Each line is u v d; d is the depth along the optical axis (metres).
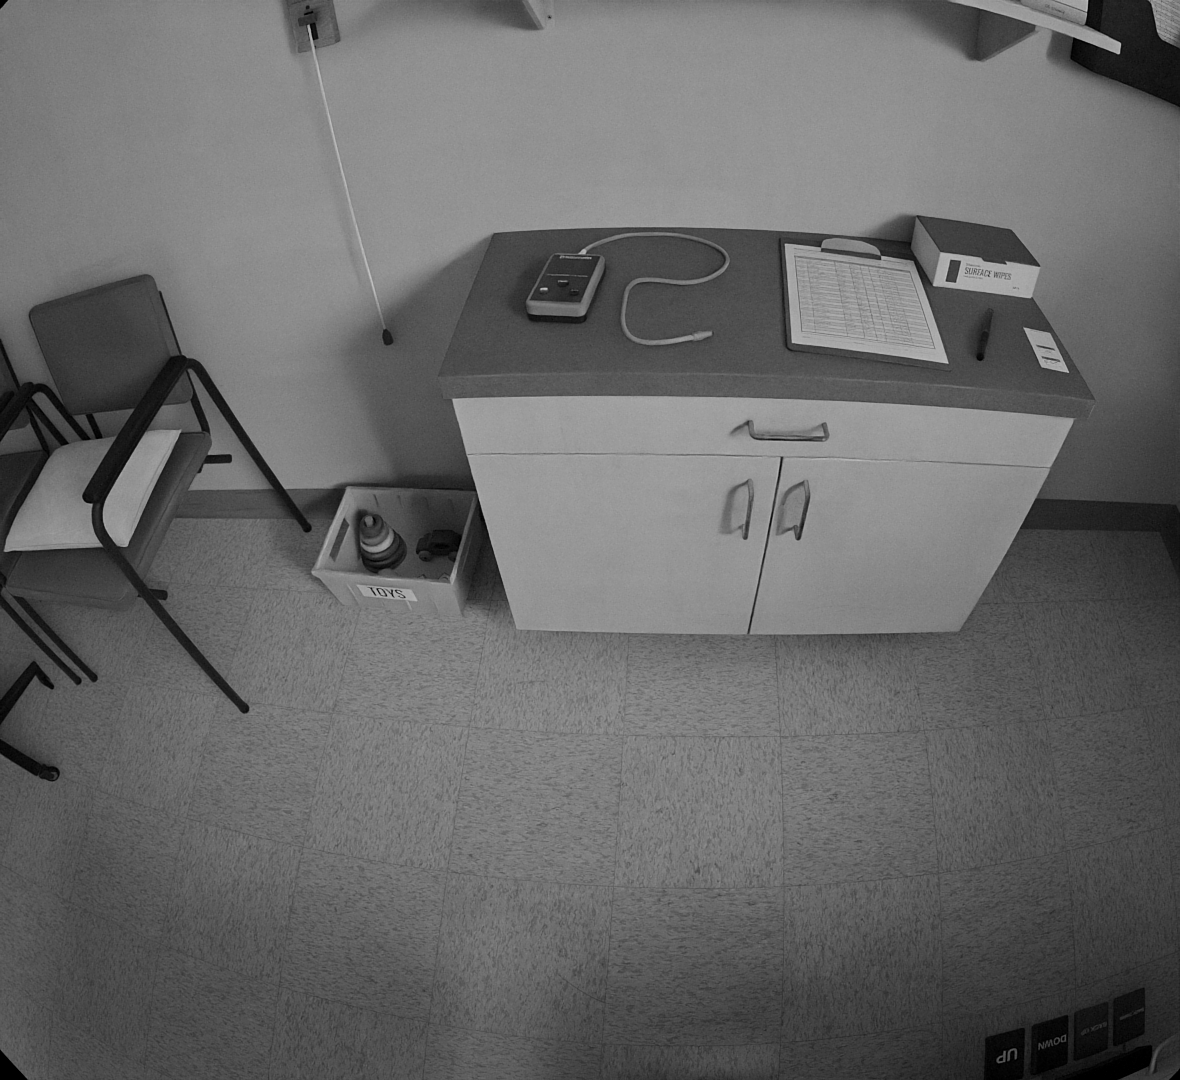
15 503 1.277
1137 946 0.893
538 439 0.989
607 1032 0.977
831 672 1.395
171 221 1.083
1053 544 1.546
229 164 1.001
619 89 0.913
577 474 1.039
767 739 1.316
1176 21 0.566
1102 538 1.543
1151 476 1.402
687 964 1.050
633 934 1.094
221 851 1.195
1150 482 1.419
